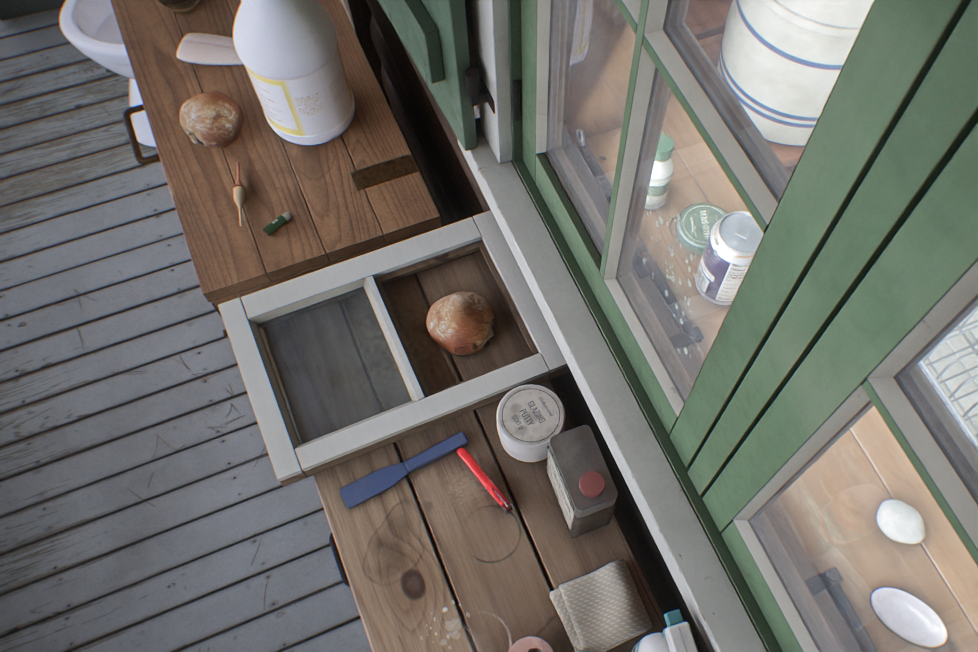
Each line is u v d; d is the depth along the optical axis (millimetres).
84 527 1890
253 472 1962
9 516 1892
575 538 1152
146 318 2118
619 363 962
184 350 2089
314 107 1347
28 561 1852
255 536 1903
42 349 2069
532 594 1117
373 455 1189
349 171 1421
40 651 1774
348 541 1135
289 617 1828
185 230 1355
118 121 2381
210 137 1398
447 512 1159
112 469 1949
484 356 1264
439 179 1785
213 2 1571
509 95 970
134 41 1521
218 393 2042
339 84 1358
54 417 1997
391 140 1454
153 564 1861
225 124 1400
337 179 1413
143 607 1822
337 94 1364
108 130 2364
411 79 1649
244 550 1884
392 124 1469
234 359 2082
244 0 1228
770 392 631
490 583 1120
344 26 1562
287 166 1419
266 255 1343
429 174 1920
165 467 1957
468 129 1045
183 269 2184
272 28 1221
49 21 2525
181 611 1822
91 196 2267
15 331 2087
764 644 840
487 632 1093
